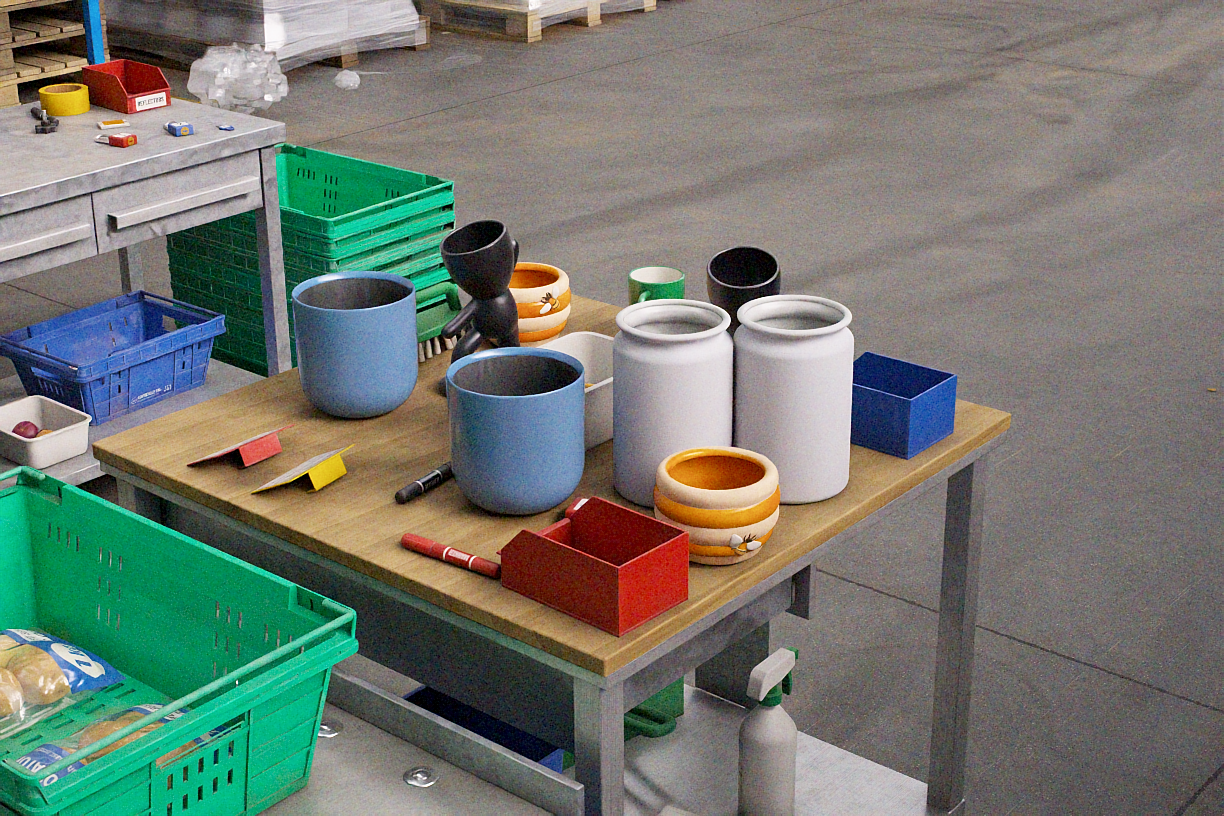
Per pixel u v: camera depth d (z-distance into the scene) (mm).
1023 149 6804
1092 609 3616
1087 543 3877
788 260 5629
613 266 5590
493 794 1988
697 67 8118
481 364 2226
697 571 2052
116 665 2204
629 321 2196
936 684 2604
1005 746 3176
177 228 3824
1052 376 4742
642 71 8054
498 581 2035
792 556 2112
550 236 5872
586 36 8760
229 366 4303
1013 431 4420
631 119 7265
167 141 3815
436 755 2056
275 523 2180
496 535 2138
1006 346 4942
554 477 2146
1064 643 3496
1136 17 9099
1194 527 3940
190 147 3774
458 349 2515
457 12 9346
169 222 3805
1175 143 6870
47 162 3673
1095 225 5934
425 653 2163
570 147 6880
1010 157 6702
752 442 2191
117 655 2200
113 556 2179
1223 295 5304
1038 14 9181
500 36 8717
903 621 3580
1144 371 4768
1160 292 5332
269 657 1854
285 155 4736
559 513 2190
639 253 5705
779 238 5832
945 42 8571
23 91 7830
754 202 6200
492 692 2105
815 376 2142
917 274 5497
